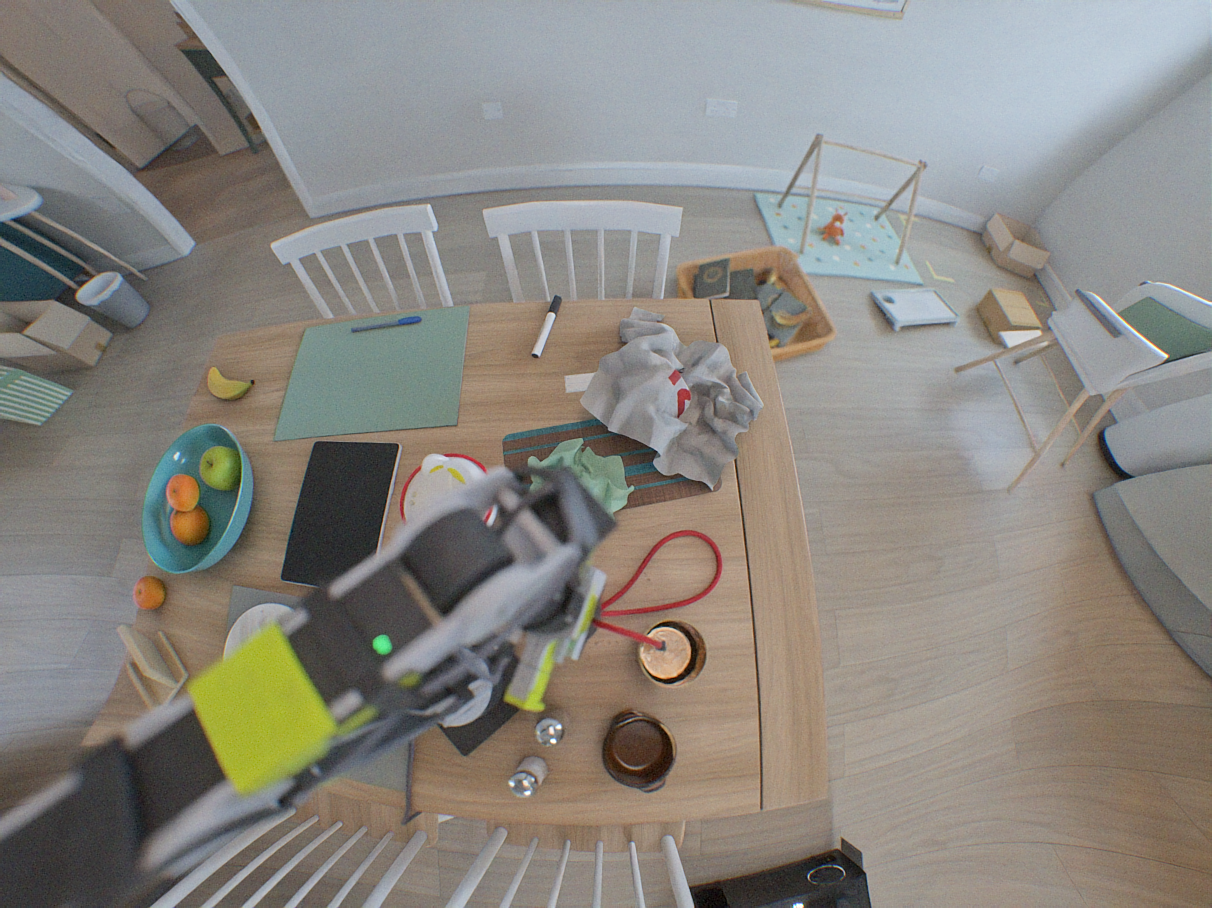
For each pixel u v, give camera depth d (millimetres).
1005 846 918
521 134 1876
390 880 508
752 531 647
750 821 1038
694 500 668
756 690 555
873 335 1734
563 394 746
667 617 599
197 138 3026
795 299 1609
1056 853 914
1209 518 1051
